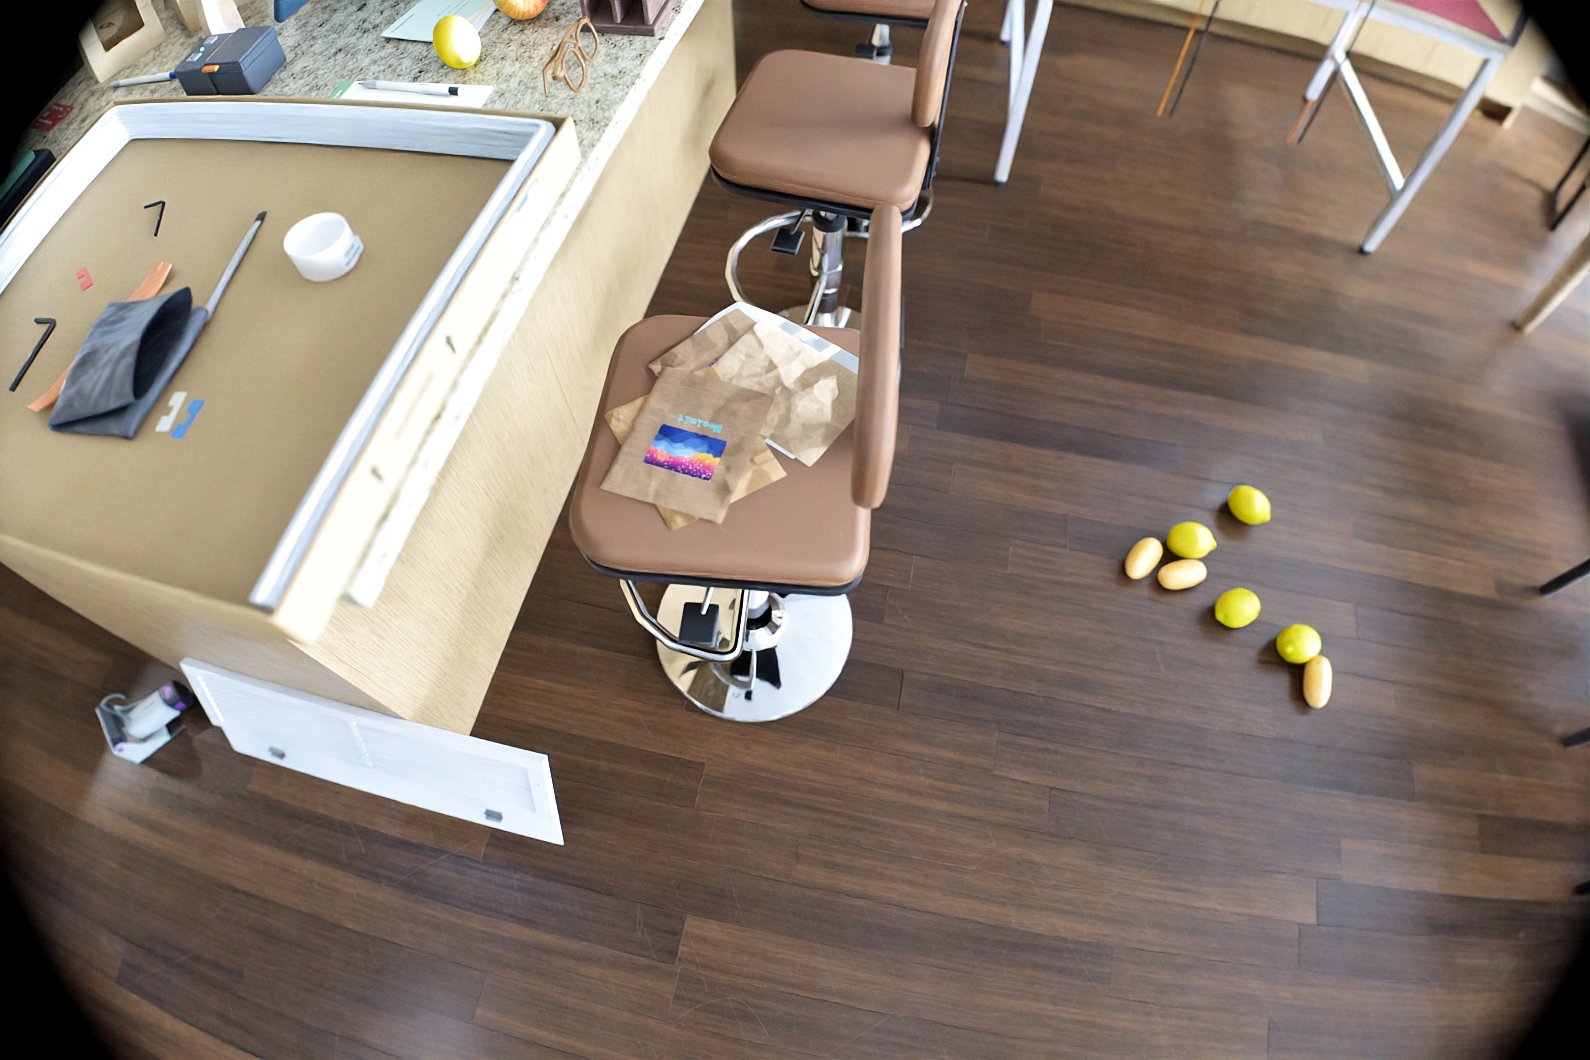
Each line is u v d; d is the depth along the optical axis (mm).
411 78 845
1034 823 1329
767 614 1422
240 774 1320
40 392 605
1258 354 1892
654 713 1408
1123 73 2529
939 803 1343
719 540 859
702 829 1312
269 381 612
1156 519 1642
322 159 762
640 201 1721
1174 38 2683
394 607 1076
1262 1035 1157
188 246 697
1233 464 1720
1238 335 1922
